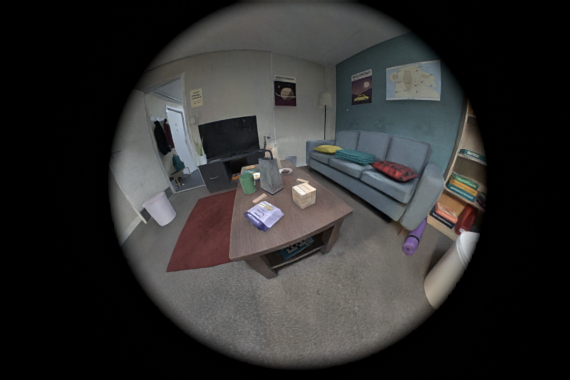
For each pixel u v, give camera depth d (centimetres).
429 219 57.7
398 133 93.7
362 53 79.3
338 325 20.6
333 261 53.8
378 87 91.4
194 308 17.9
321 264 52.9
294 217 37.5
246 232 30.6
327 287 39.6
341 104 164.1
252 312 26.5
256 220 32.2
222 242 62.9
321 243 54.4
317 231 32.7
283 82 133.5
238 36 51.4
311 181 63.6
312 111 179.8
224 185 133.3
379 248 55.1
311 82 150.0
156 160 83.8
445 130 40.7
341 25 41.9
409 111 70.5
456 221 31.2
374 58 70.9
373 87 97.7
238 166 164.6
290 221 35.7
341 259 54.2
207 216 86.0
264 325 21.5
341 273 45.9
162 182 95.7
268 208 37.6
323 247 56.0
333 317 24.7
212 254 52.1
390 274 36.6
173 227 63.4
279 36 65.8
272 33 59.0
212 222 79.8
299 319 25.3
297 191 40.4
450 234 34.0
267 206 38.7
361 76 104.0
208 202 107.7
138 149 48.0
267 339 15.4
